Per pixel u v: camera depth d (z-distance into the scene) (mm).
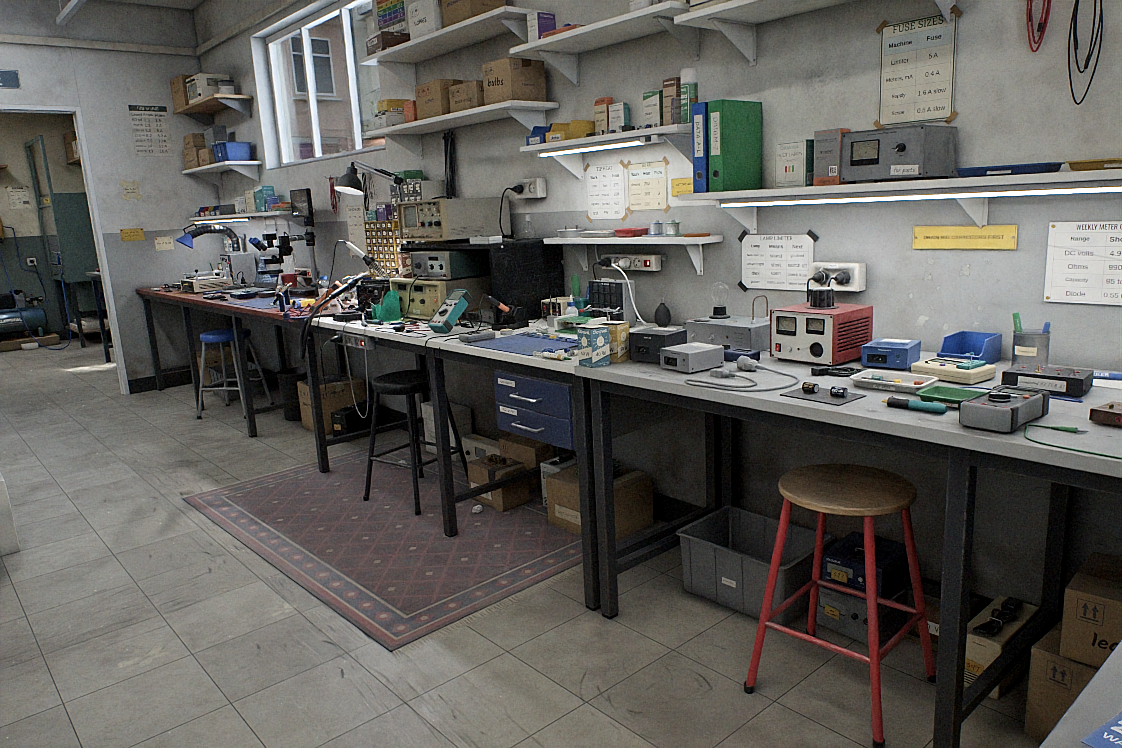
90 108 5563
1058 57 1821
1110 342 1844
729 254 2618
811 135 2321
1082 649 1667
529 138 2978
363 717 1979
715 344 2350
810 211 2367
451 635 2338
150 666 2260
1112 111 1762
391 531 3113
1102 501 1915
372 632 2369
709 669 2100
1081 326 1883
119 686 2169
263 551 2991
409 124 3504
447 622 2403
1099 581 1687
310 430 4661
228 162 5285
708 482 2769
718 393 1863
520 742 1855
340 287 3631
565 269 3251
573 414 2339
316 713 2005
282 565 2861
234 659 2273
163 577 2828
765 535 2577
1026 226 1934
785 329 2122
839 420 1633
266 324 5913
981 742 1769
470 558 2834
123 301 5853
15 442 4768
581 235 2987
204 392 5884
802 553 2483
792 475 1965
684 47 2532
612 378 2130
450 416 3437
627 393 2145
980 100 1961
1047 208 1893
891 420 1553
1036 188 1688
